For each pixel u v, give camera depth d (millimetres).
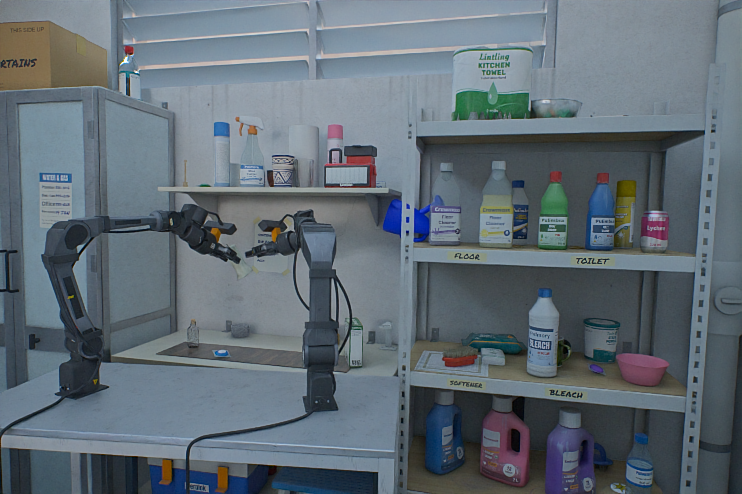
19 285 1709
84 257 1646
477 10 1792
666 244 1312
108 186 1669
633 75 1602
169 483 1656
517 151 1676
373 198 1742
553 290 1706
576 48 1636
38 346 1707
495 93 1386
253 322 1989
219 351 1615
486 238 1419
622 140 1577
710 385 1484
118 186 1715
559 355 1491
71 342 1214
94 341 1214
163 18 2020
